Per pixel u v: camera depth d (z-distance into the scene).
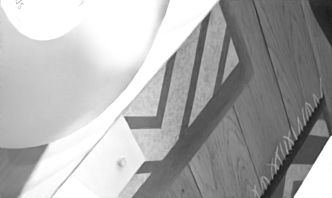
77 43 0.204
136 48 0.228
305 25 1.609
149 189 1.327
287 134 1.639
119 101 0.300
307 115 1.687
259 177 1.590
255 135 1.547
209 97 1.401
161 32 0.310
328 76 1.726
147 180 1.318
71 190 0.801
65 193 0.804
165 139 1.332
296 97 1.637
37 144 0.225
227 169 1.497
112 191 1.242
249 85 1.497
